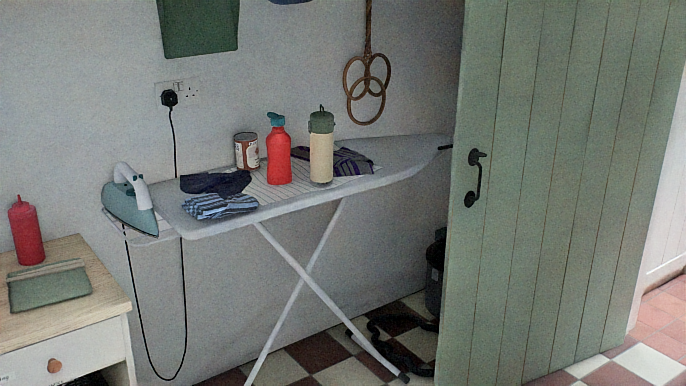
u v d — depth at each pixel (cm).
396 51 251.1
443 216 300.5
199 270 231.3
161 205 185.2
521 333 234.8
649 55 212.7
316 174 194.7
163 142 207.1
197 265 230.1
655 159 234.4
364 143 233.8
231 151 222.8
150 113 201.4
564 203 219.8
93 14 182.1
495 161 197.5
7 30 171.0
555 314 240.3
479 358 228.6
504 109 191.5
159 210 183.9
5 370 152.9
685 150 275.7
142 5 189.1
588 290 244.4
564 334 247.5
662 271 301.1
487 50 180.6
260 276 248.5
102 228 204.8
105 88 190.8
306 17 222.7
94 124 192.4
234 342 252.0
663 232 289.7
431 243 302.0
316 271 264.9
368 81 239.1
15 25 171.7
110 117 194.5
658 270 298.2
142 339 226.9
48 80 180.9
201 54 196.5
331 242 264.4
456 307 213.3
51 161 188.7
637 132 224.1
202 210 174.1
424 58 260.8
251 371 229.7
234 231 234.5
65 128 187.9
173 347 235.8
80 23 180.9
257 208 183.7
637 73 213.1
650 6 204.6
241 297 246.5
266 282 251.3
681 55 220.2
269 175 197.5
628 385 248.1
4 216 186.1
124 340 171.0
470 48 177.6
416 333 277.3
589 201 225.6
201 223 174.9
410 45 254.2
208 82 209.4
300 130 236.9
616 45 203.8
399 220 284.0
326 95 238.5
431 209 293.9
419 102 267.2
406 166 213.6
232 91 215.5
